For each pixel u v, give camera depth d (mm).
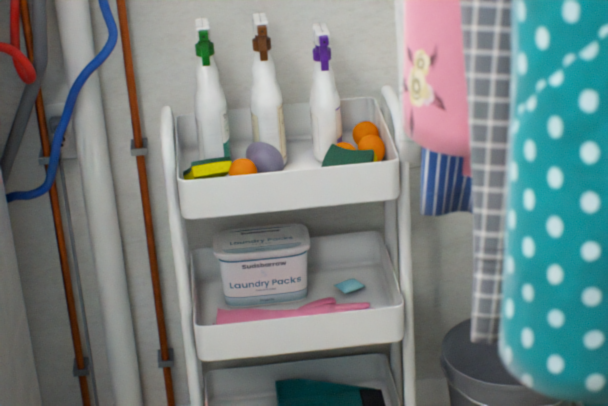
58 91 2512
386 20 2513
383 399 2757
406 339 2483
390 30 2523
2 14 2438
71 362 2766
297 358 2814
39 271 2669
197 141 2541
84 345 2751
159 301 2670
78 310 2715
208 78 2371
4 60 2476
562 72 534
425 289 2772
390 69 2556
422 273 2755
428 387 2866
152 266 2635
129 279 2696
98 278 2617
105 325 2663
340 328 2400
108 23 2326
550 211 559
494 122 776
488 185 792
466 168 867
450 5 794
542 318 580
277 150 2316
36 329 2724
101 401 2813
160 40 2488
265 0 2474
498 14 749
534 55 540
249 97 2553
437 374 2865
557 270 567
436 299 2785
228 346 2394
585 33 522
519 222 573
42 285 2683
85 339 2745
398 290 2447
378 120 2495
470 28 756
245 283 2537
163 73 2516
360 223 2692
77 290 2695
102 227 2559
